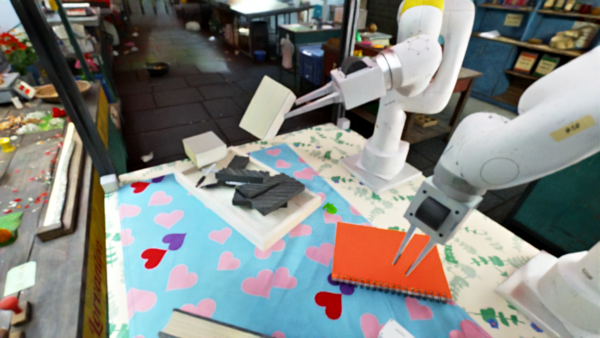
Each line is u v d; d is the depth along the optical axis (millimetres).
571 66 316
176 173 826
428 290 560
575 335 490
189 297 550
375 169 860
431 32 543
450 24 649
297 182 748
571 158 294
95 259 933
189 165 921
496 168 320
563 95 287
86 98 1841
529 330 517
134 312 523
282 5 5147
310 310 536
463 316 534
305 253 644
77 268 808
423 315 534
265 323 514
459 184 390
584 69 301
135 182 839
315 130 1149
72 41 1934
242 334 346
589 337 488
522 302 542
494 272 617
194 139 882
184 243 658
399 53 505
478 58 3852
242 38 6050
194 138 887
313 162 955
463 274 611
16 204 1014
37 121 1522
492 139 320
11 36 1865
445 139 2936
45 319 690
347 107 535
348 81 506
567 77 304
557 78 315
